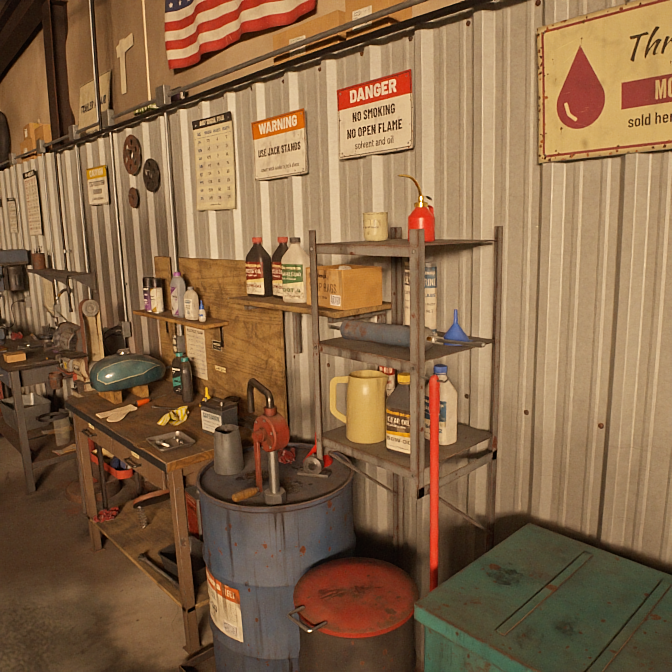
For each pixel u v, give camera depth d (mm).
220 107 2759
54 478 4282
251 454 2375
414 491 1584
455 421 1745
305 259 2078
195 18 2977
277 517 1901
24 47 5241
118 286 3963
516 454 1840
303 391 2577
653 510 1544
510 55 1654
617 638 1195
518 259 1738
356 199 2193
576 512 1715
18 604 2802
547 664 1138
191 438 2471
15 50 5151
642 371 1516
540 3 1560
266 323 2644
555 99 1544
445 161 1874
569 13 1510
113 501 3907
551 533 1631
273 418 1879
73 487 3999
